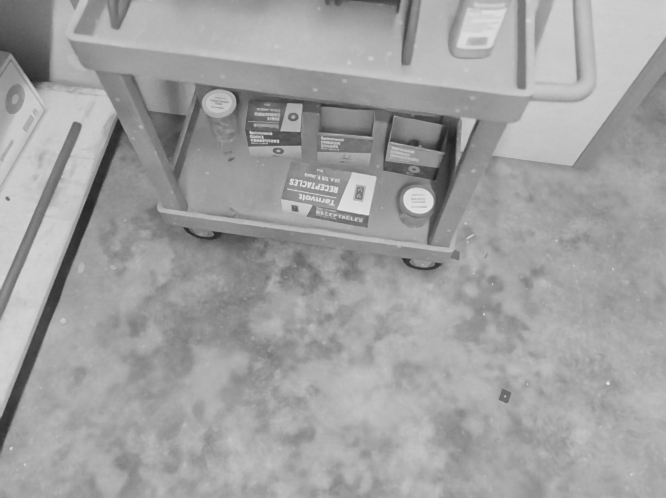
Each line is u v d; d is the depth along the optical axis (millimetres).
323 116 1594
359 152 1571
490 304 1647
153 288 1651
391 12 1062
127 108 1125
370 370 1557
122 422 1485
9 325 1391
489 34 961
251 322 1611
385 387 1537
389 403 1519
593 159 1799
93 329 1594
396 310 1634
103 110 1684
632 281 1687
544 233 1752
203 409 1503
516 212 1783
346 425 1492
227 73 966
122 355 1563
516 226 1761
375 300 1646
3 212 1528
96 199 1778
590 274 1694
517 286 1673
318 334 1599
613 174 1852
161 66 975
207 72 971
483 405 1520
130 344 1577
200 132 1668
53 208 1536
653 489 1436
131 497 1407
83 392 1517
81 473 1430
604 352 1590
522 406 1521
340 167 1623
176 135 1890
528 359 1578
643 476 1449
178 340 1584
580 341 1603
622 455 1471
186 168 1613
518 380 1552
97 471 1432
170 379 1536
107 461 1443
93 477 1426
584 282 1683
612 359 1582
